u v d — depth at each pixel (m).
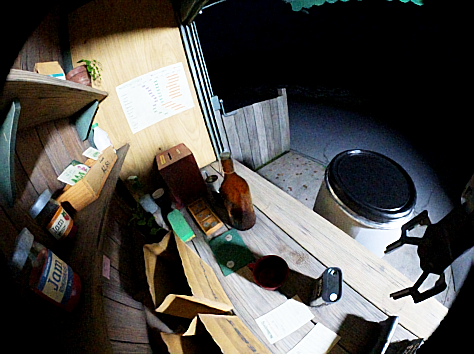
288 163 2.245
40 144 0.154
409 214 0.268
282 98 1.982
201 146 0.876
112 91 0.477
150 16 0.381
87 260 0.114
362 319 0.166
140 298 0.236
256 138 2.025
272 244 0.446
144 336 0.196
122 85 0.495
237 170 0.828
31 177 0.110
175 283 0.280
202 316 0.148
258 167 2.378
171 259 0.296
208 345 0.175
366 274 0.262
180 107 0.712
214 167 0.905
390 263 0.701
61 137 0.266
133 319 0.221
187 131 0.791
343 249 0.356
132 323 0.205
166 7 0.390
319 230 0.438
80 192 0.214
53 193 0.186
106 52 0.362
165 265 0.299
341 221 0.431
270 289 0.308
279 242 0.446
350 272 0.291
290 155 2.413
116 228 0.470
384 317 0.132
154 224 0.536
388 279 0.212
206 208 0.632
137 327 0.207
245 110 1.751
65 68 0.251
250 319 0.268
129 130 0.609
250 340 0.186
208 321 0.146
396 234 0.300
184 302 0.197
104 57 0.370
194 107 0.754
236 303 0.312
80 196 0.216
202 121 0.815
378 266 0.260
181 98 0.694
